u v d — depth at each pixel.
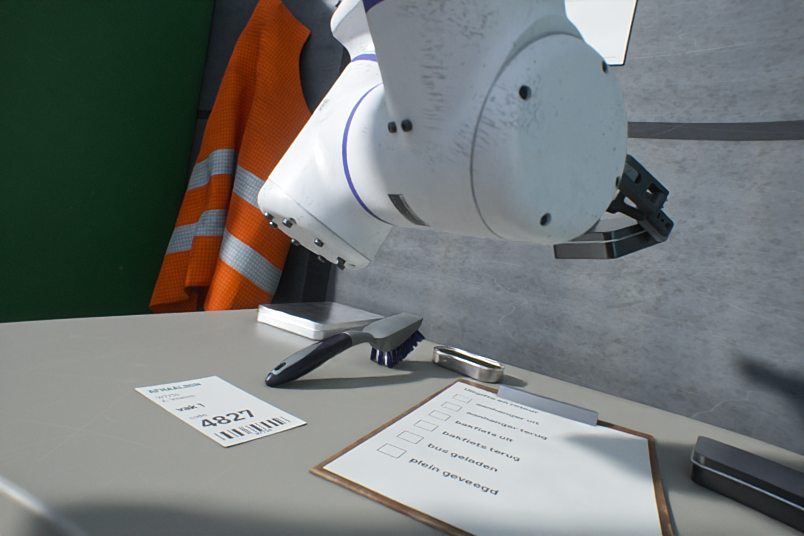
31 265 0.958
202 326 0.679
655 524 0.343
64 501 0.268
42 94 0.931
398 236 0.897
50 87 0.939
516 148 0.207
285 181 0.340
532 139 0.211
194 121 1.198
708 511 0.392
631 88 0.712
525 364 0.767
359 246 0.347
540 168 0.216
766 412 0.618
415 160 0.251
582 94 0.225
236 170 0.960
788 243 0.616
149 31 1.072
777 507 0.411
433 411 0.488
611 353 0.706
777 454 0.579
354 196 0.325
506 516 0.316
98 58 0.997
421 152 0.245
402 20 0.221
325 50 1.009
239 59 0.995
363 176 0.300
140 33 1.056
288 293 1.024
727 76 0.656
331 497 0.309
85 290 1.047
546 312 0.755
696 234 0.661
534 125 0.210
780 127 0.627
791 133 0.622
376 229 0.351
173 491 0.287
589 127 0.231
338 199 0.332
